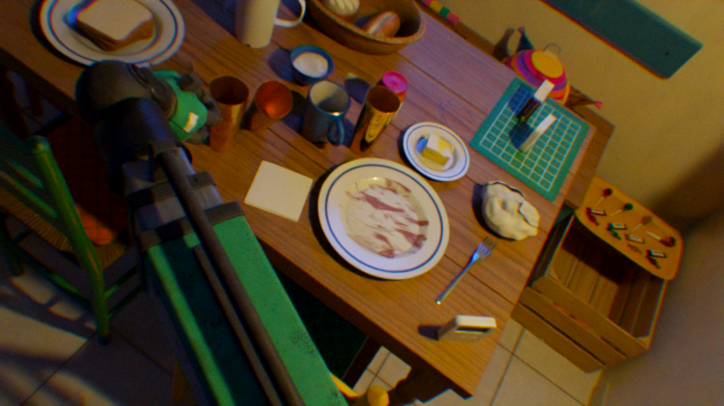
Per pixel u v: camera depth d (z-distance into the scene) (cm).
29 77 105.9
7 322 142.4
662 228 192.9
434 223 102.6
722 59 156.8
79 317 148.1
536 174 119.8
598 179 194.8
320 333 116.6
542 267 173.3
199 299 44.3
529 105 123.7
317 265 92.7
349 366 115.6
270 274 47.2
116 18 102.5
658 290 178.6
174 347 47.6
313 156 104.7
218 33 114.4
